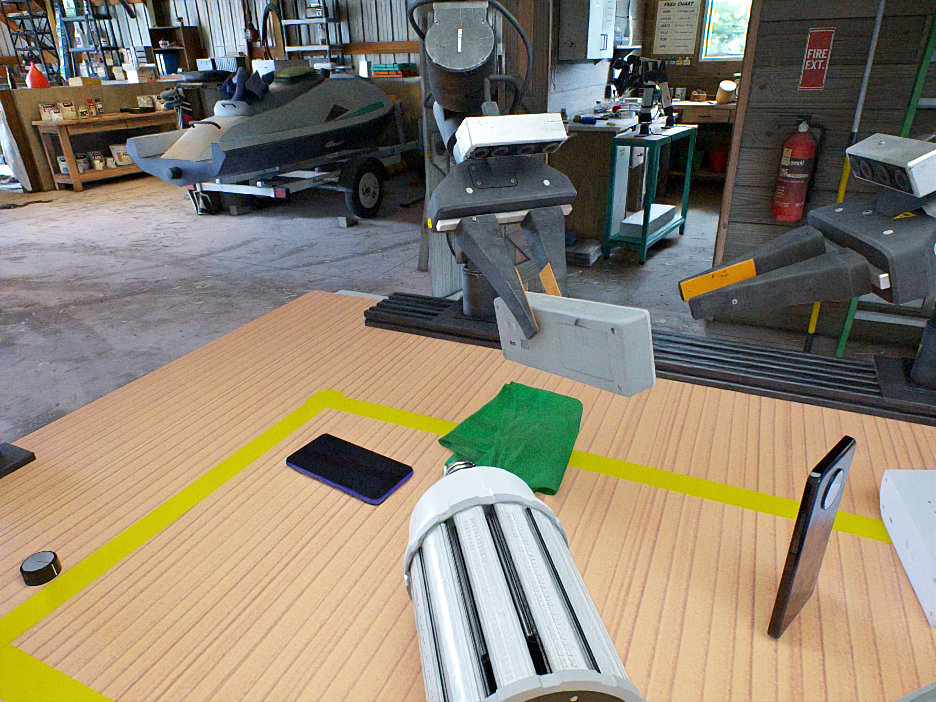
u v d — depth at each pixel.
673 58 6.581
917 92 2.486
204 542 0.644
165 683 0.498
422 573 0.470
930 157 0.390
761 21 2.836
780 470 0.731
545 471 0.719
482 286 1.046
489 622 0.389
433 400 0.899
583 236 4.732
